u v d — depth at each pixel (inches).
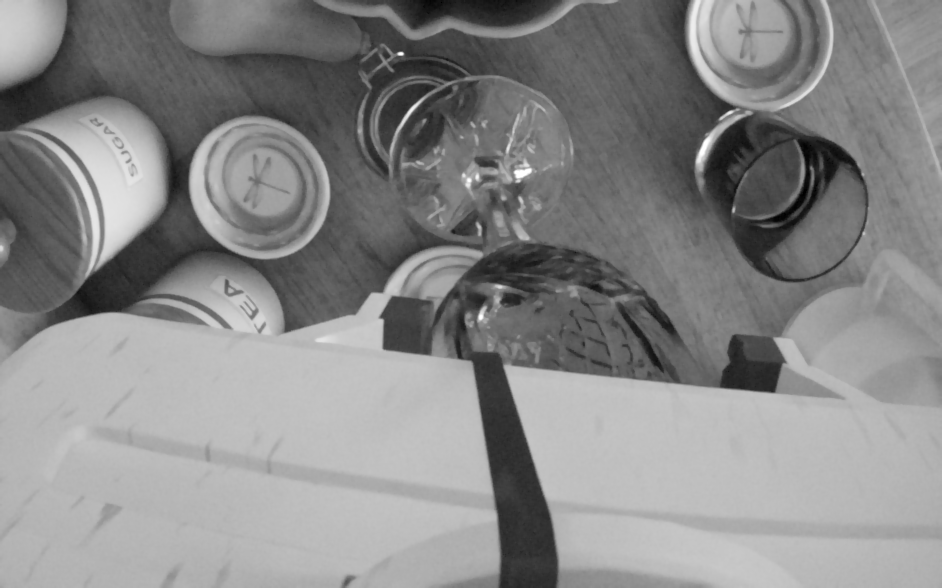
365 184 19.47
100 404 4.06
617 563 2.42
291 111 18.83
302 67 18.35
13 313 18.58
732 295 19.91
